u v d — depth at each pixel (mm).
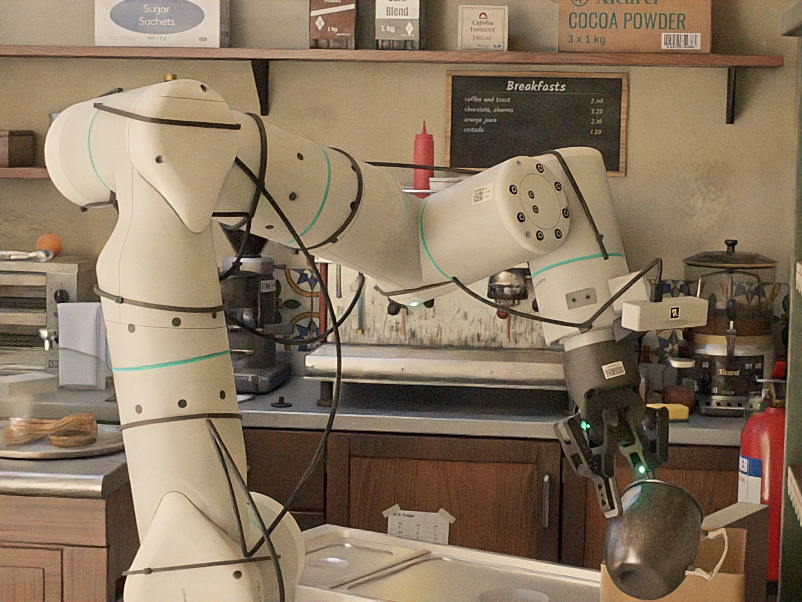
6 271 5048
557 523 4393
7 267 4827
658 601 2014
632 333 1788
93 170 1590
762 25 4812
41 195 5116
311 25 4809
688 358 4651
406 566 3214
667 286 4916
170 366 1545
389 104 4962
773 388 3853
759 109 4835
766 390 3891
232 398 1584
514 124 4911
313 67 4978
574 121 4890
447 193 1819
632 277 1803
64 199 5109
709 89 4847
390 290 1880
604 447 1803
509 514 4412
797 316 2194
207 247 1570
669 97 4863
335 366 4485
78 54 4840
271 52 4772
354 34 4807
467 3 4906
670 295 4917
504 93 4906
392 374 4469
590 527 4399
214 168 1557
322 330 4725
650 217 4903
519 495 4404
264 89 4988
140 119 1521
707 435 4324
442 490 4427
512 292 4495
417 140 4574
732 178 4864
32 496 2769
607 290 1813
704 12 4633
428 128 4955
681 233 4896
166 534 1548
